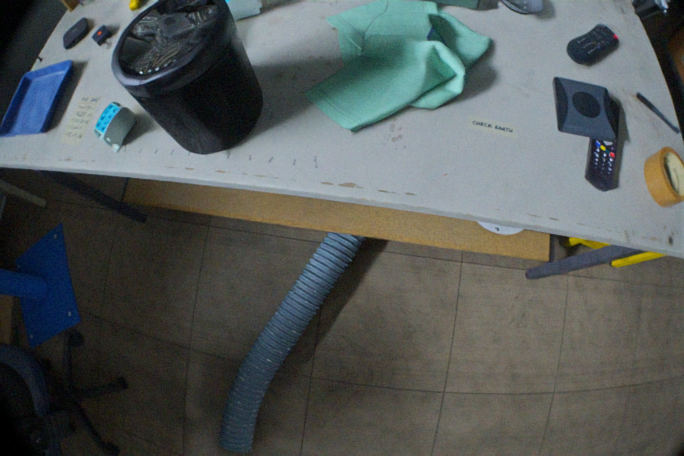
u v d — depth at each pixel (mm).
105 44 531
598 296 1153
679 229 445
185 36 307
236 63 358
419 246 1203
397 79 476
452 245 1012
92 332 1130
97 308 1151
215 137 426
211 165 468
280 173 464
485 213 451
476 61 506
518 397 1082
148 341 1129
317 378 1112
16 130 500
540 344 1122
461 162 467
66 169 484
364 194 457
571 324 1134
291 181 462
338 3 534
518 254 1004
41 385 673
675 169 441
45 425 581
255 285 1177
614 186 461
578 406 1060
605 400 1057
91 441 1017
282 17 528
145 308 1156
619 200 456
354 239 1098
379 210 1035
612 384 1071
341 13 524
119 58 296
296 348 1132
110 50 532
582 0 562
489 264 1188
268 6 536
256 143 474
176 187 1057
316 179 462
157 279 1180
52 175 684
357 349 1131
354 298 1167
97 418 1046
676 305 1128
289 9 533
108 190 1259
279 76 499
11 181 1290
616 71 515
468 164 466
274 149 472
